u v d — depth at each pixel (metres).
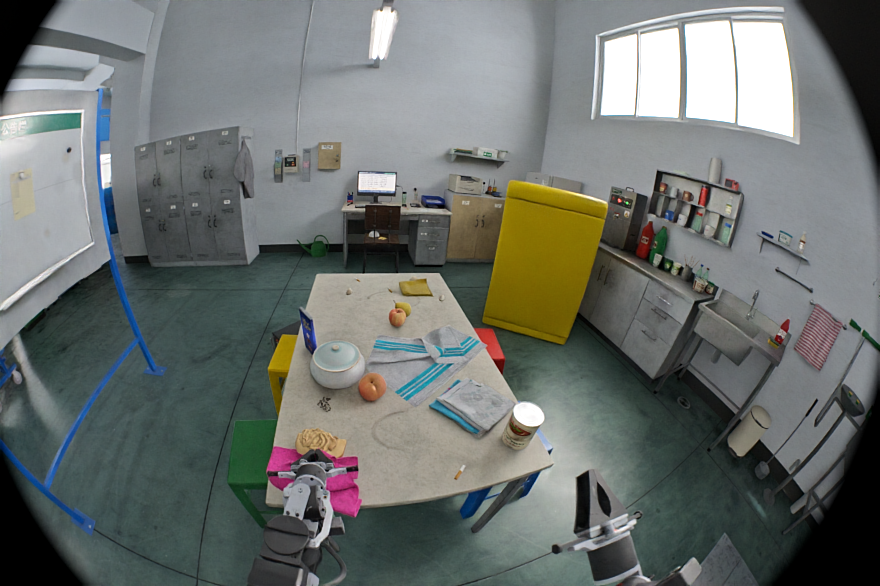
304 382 0.749
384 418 0.677
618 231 2.375
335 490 0.455
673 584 0.067
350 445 0.583
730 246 1.325
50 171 0.349
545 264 2.116
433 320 1.150
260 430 0.825
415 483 0.510
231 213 2.822
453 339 1.037
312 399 0.696
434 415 0.704
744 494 0.575
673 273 1.877
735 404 1.129
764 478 0.564
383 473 0.525
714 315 1.204
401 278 1.498
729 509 0.555
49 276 0.432
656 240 2.017
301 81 2.744
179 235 2.703
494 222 3.758
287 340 1.345
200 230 2.777
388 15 1.470
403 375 0.837
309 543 0.221
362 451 0.573
